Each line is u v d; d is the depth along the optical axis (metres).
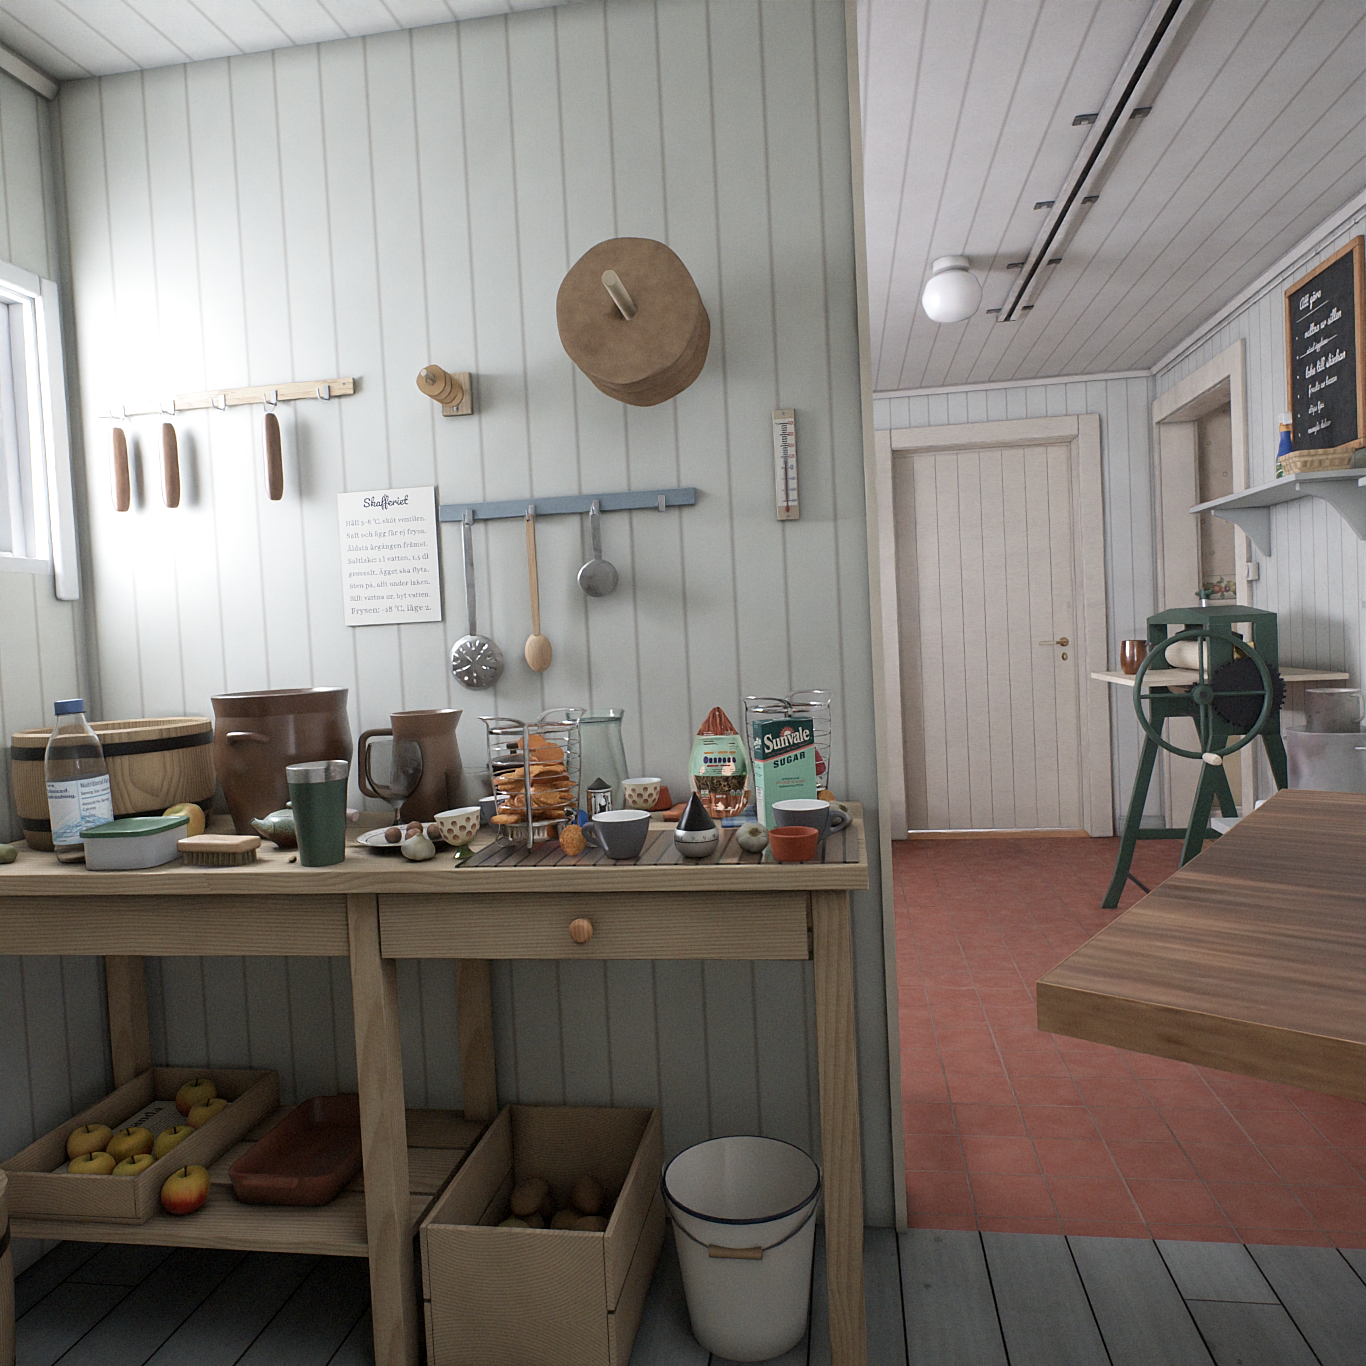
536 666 1.896
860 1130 1.864
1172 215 2.999
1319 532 3.277
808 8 1.790
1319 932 0.676
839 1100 1.392
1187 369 4.433
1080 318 4.001
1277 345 3.526
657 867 1.390
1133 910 0.746
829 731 1.840
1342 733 2.569
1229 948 0.653
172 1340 1.650
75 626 2.049
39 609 1.960
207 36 1.904
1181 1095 2.312
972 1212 1.896
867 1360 1.529
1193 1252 1.747
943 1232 1.839
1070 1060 2.521
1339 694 2.610
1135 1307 1.616
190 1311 1.721
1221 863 0.870
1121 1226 1.831
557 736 1.923
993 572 5.202
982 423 5.008
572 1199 1.801
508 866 1.435
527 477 1.910
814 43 1.791
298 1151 1.798
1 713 1.861
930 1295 1.669
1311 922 0.698
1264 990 0.579
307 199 1.956
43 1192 1.626
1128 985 0.597
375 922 1.491
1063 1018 0.601
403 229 1.928
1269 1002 0.561
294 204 1.961
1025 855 4.703
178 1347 1.632
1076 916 3.717
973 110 2.322
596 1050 1.939
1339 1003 0.555
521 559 1.919
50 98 2.027
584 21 1.855
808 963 1.865
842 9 1.781
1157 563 4.906
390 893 1.475
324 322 1.962
